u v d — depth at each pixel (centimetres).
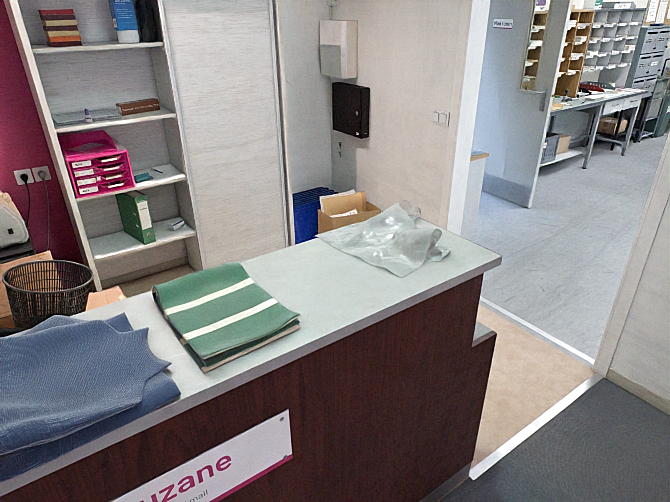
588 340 265.6
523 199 436.7
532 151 415.4
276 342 96.6
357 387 121.1
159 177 288.9
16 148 261.7
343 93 339.7
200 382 86.6
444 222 302.4
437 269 122.2
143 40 268.4
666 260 200.5
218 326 98.4
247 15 267.3
